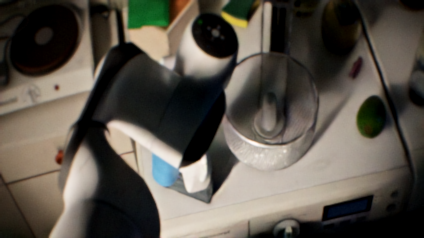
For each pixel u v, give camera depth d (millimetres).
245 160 1254
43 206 1556
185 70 779
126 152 1466
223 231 1264
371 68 1379
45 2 1412
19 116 1343
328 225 1333
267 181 1266
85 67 1312
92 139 655
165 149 790
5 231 1605
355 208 1306
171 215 1240
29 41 1329
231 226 1256
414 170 1279
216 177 1271
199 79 771
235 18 1413
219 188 1261
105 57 773
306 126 1317
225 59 772
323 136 1307
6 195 1474
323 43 1408
